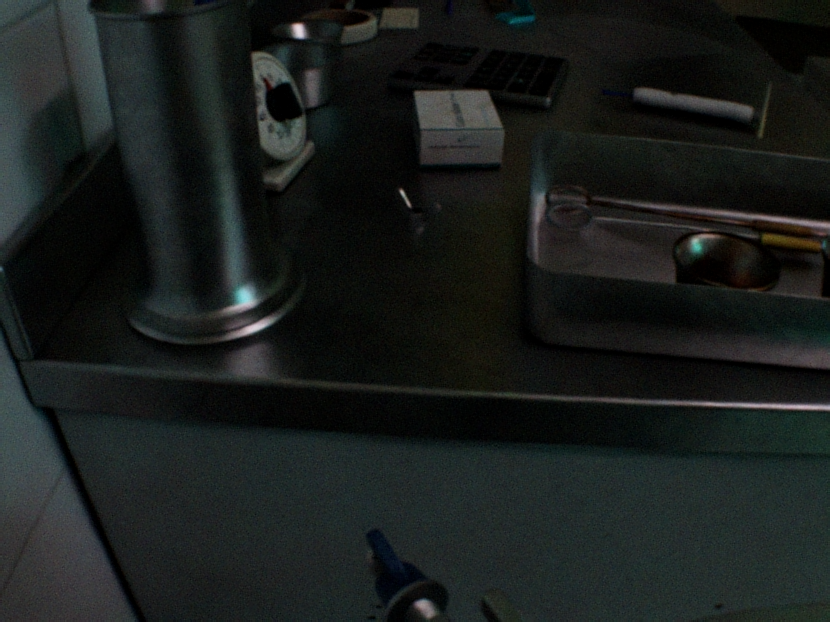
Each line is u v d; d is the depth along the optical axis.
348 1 0.891
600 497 0.413
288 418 0.384
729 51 0.821
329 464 0.414
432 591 0.270
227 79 0.338
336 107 0.653
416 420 0.377
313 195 0.523
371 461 0.410
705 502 0.411
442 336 0.399
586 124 0.628
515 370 0.377
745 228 0.491
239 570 0.487
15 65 0.363
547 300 0.370
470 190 0.529
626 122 0.634
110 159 0.455
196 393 0.379
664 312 0.363
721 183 0.493
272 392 0.374
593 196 0.513
